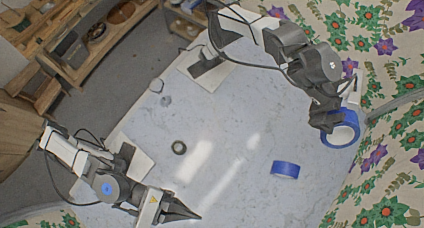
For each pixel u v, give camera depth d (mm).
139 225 301
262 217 768
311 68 336
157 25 2189
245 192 804
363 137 861
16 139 1448
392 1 457
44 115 1719
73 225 663
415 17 453
